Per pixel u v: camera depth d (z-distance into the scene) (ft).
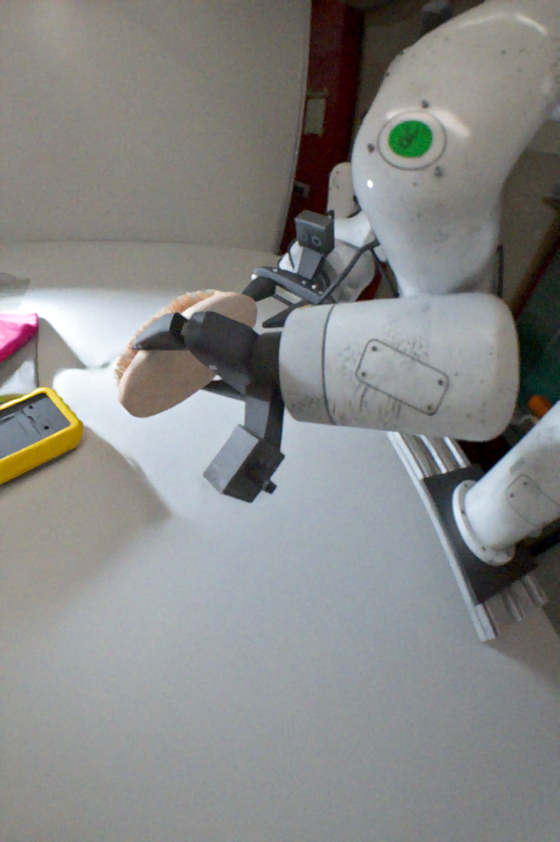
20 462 1.091
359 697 0.446
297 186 5.451
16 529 0.994
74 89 2.189
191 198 2.793
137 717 0.556
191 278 2.411
